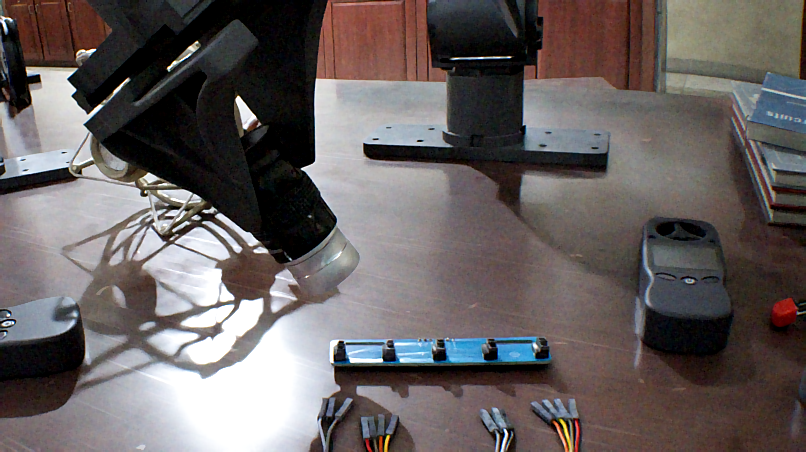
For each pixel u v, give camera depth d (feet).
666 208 1.519
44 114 3.147
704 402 0.884
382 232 1.562
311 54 0.969
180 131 0.938
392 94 2.830
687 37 15.237
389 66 13.119
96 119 0.924
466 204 1.666
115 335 1.255
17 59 3.357
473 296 1.258
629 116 2.219
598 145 1.868
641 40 10.506
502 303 1.225
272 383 1.072
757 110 1.563
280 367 1.110
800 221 1.307
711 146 1.871
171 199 1.856
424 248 1.464
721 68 14.888
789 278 1.124
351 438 0.938
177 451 0.948
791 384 0.845
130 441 0.977
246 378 1.091
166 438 0.976
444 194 1.741
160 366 1.147
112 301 1.379
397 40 12.870
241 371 1.110
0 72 2.072
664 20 11.676
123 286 1.437
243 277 1.420
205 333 1.230
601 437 0.873
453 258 1.407
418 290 1.299
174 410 1.034
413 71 12.884
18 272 1.555
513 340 1.082
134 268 1.513
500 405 0.968
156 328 1.263
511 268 1.342
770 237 1.298
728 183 1.605
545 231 1.481
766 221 1.372
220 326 1.247
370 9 12.981
